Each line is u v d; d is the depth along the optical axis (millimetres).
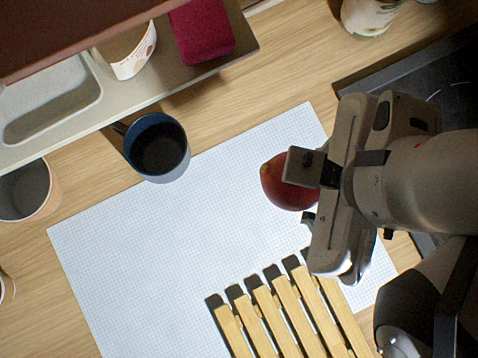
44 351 912
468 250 539
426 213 549
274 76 976
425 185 538
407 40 988
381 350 544
